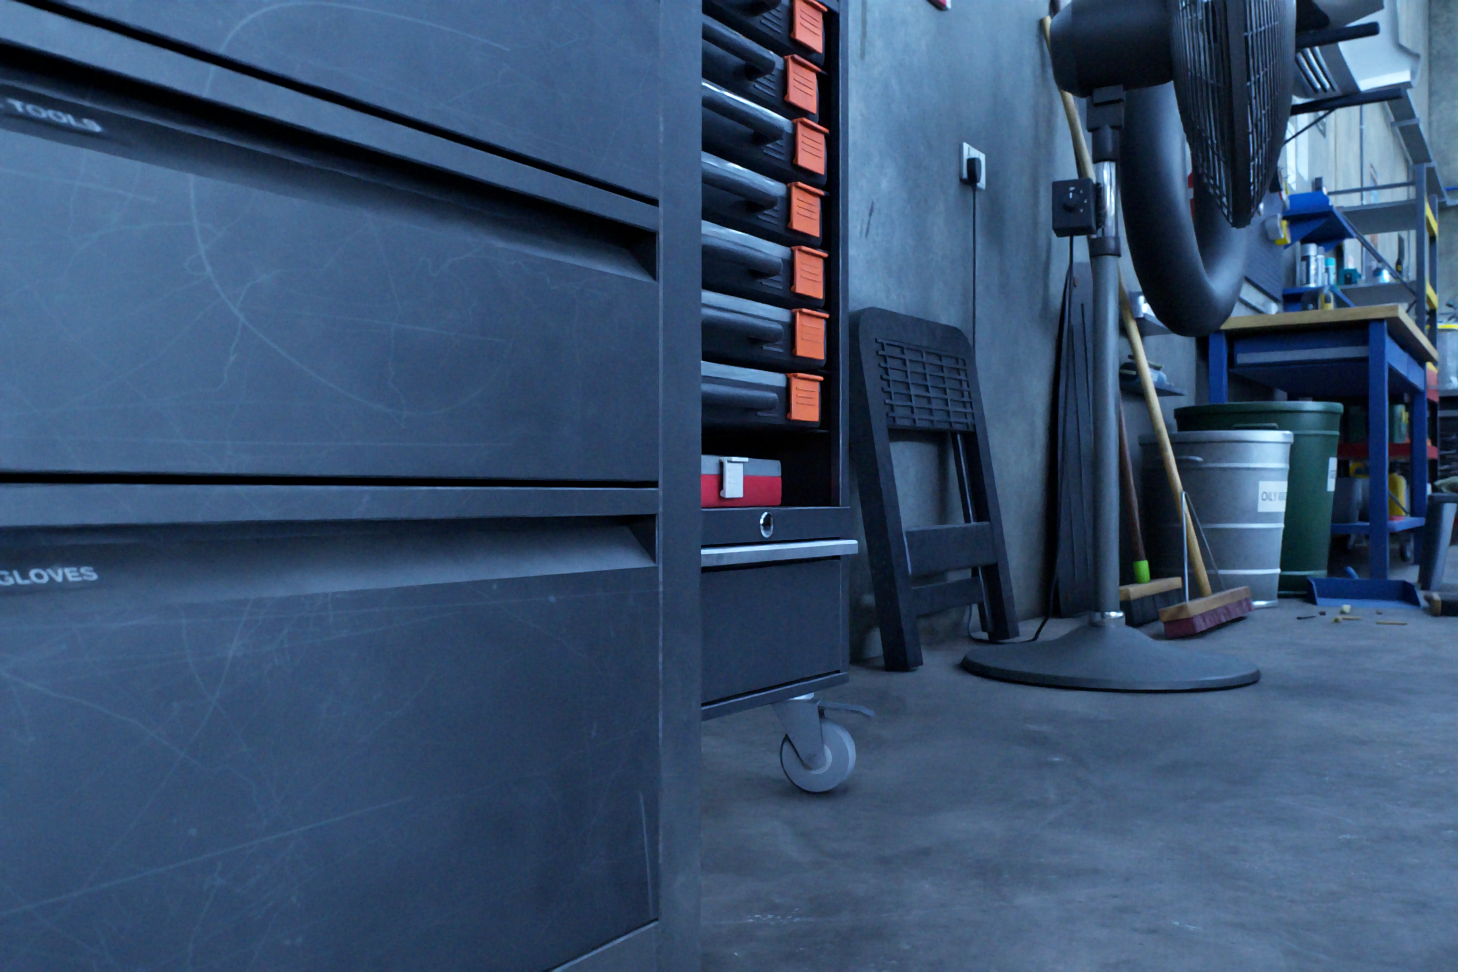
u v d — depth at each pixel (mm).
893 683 1912
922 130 2412
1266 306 5230
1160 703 1731
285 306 500
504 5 605
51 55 423
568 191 644
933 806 1160
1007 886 923
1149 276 2700
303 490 507
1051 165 3034
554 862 632
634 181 691
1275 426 3426
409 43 555
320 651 513
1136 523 2896
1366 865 976
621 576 679
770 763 1344
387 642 543
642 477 695
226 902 476
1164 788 1231
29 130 419
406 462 552
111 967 438
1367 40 5510
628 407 685
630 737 685
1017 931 828
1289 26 1823
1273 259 5347
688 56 734
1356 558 5645
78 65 453
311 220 510
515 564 618
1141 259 2683
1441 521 3764
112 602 441
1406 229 6736
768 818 1116
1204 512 3156
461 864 579
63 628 425
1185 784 1248
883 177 2269
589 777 656
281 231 498
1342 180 7284
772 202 1081
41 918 418
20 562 430
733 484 1090
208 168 477
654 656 704
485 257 594
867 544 2063
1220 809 1149
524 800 614
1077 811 1142
